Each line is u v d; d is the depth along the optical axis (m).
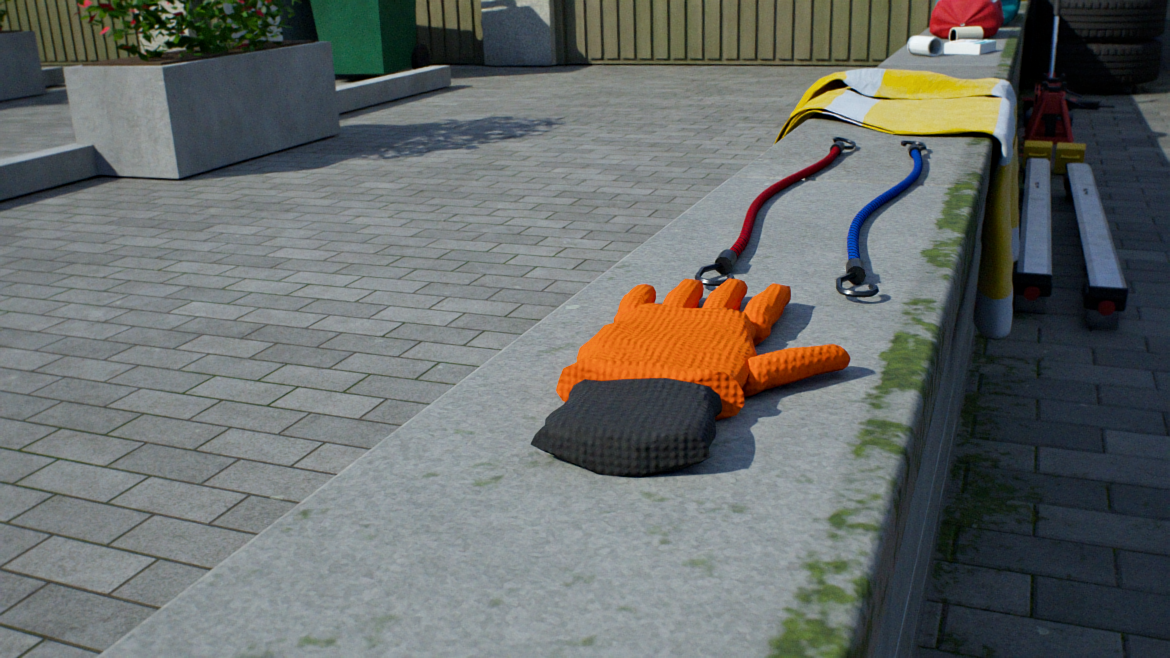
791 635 0.345
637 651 0.340
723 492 0.438
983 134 1.223
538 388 0.549
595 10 7.732
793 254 0.771
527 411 0.522
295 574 0.390
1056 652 1.213
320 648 0.347
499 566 0.390
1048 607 1.296
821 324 0.627
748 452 0.471
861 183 0.991
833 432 0.488
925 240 0.795
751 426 0.497
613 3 7.666
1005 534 1.460
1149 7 5.321
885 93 1.501
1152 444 1.701
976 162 1.070
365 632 0.354
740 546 0.398
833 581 0.373
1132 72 5.405
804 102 1.581
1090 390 1.913
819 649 0.337
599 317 0.653
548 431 0.466
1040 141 3.695
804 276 0.719
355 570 0.391
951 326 0.710
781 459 0.464
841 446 0.474
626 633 0.349
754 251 0.782
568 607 0.364
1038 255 2.382
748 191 0.974
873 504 0.424
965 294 1.544
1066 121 3.929
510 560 0.394
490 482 0.453
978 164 1.060
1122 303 2.178
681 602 0.365
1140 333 2.178
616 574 0.383
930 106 1.387
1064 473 1.620
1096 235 2.526
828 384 0.541
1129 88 5.500
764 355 0.531
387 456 0.480
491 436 0.497
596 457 0.454
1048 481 1.600
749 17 7.346
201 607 0.371
